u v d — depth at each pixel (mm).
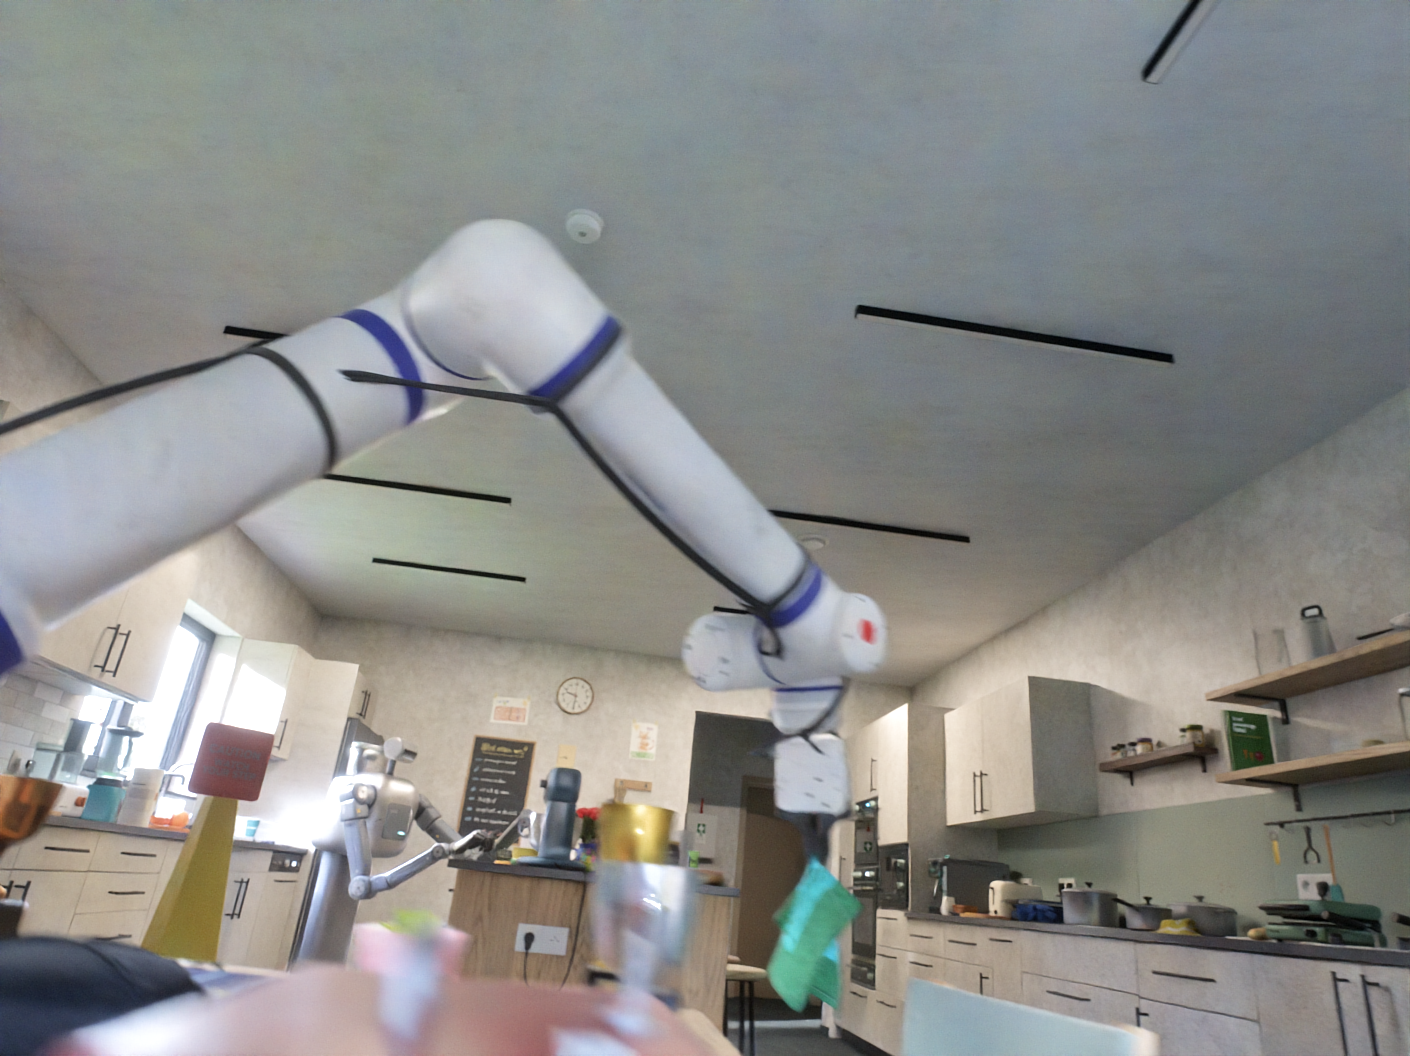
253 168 2566
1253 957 2574
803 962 1154
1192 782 3838
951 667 6752
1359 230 2381
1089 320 2846
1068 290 2722
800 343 3115
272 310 3233
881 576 5184
